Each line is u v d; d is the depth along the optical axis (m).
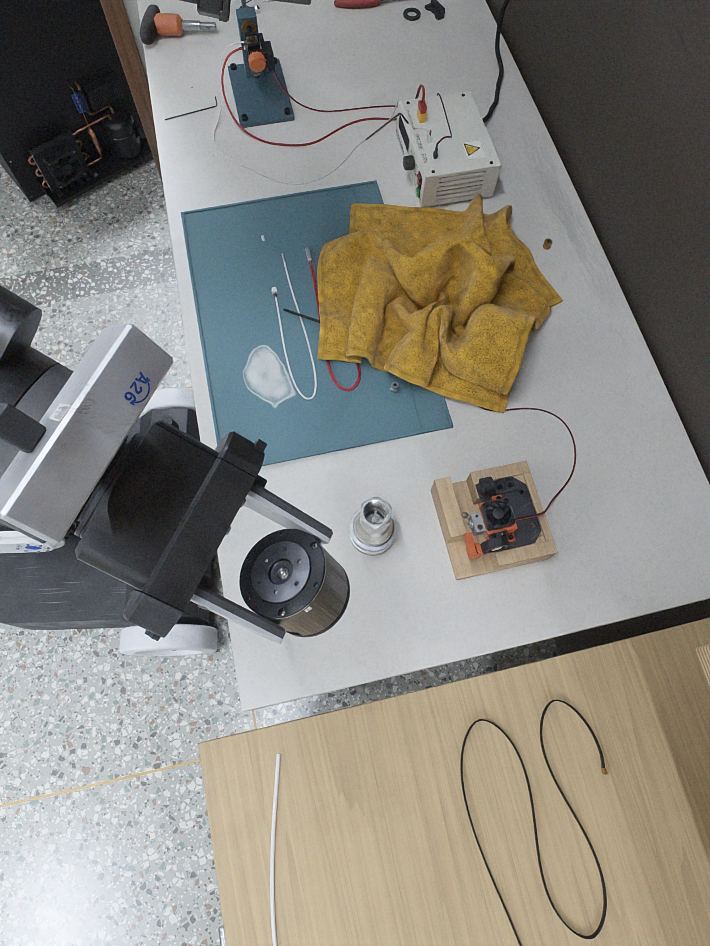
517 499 0.706
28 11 1.465
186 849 1.263
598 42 0.805
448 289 0.829
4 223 1.829
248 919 0.588
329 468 0.755
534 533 0.692
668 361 0.805
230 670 1.391
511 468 0.720
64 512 0.236
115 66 1.707
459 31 1.044
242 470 0.347
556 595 0.705
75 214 1.844
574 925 0.590
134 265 1.780
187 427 1.371
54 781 1.303
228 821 0.618
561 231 0.892
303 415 0.777
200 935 1.209
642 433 0.779
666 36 0.681
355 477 0.752
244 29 0.905
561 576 0.713
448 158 0.856
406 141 0.898
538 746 0.648
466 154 0.859
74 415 0.236
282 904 0.593
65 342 1.686
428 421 0.777
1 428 0.226
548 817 0.624
